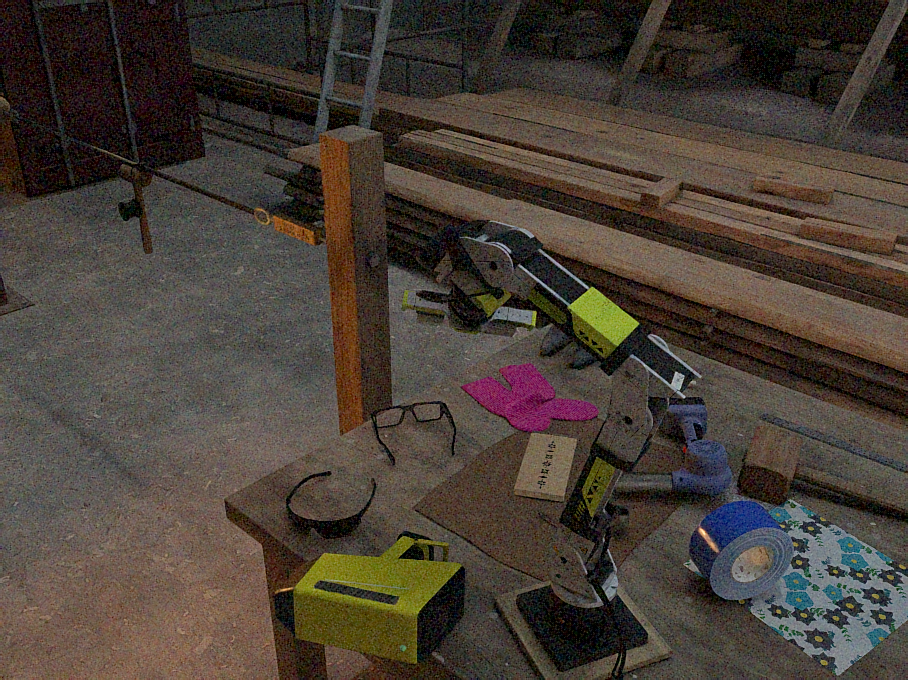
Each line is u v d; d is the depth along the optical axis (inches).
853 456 66.78
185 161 238.18
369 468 65.28
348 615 48.36
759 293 127.42
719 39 337.09
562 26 375.83
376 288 81.23
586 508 45.86
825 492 62.94
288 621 49.89
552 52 372.24
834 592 54.26
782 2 310.40
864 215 154.70
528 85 321.37
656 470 65.09
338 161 74.85
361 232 77.54
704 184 169.41
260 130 244.16
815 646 50.51
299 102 271.33
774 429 64.81
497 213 156.19
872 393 115.85
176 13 221.99
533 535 58.78
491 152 191.19
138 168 103.00
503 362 79.19
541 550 57.40
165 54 224.60
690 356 80.25
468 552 57.36
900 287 136.93
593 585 47.13
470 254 43.24
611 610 45.91
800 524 59.81
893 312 138.77
